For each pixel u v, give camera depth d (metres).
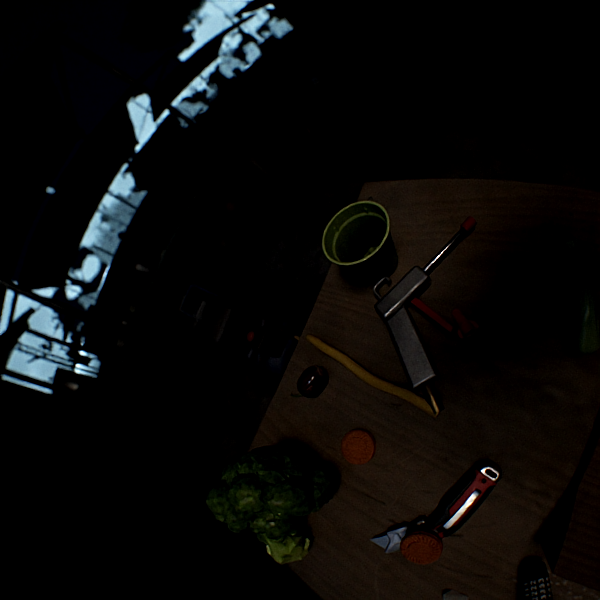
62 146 1.716
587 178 0.506
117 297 4.035
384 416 0.249
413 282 0.262
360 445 0.240
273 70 8.423
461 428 0.187
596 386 0.101
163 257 1.538
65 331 3.225
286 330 0.792
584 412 0.102
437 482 0.177
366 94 2.003
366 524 0.199
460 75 1.201
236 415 1.550
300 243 1.758
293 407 0.339
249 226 2.094
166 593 0.804
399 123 1.508
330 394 0.308
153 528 1.706
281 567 0.845
